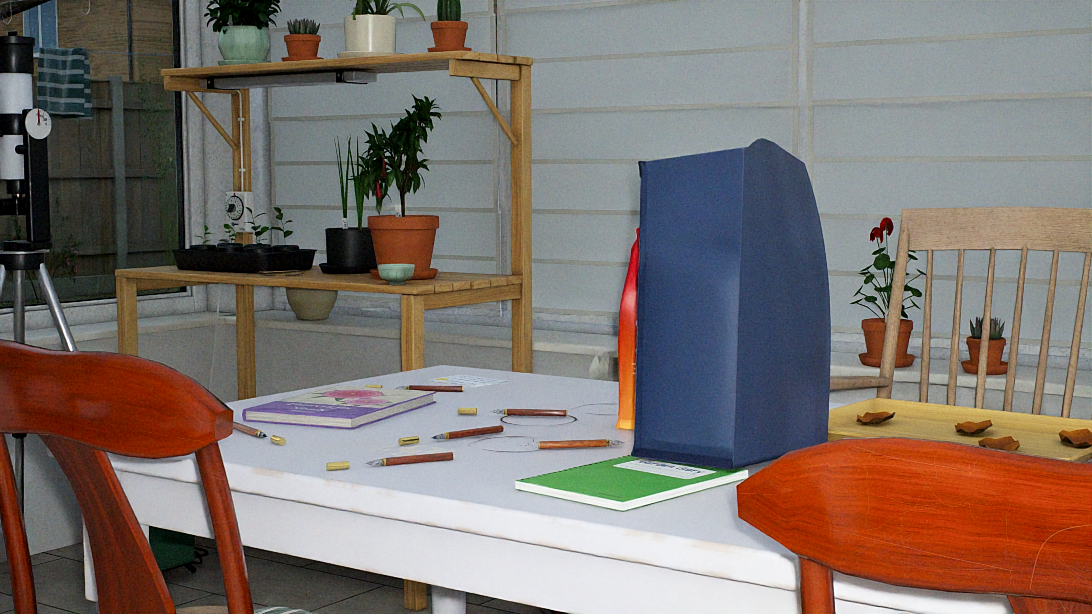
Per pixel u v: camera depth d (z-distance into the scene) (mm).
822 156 3558
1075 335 2968
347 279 3674
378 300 4441
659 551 1350
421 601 3521
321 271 3964
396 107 4320
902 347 3331
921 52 3387
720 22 3681
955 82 3346
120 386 1402
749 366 1587
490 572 1526
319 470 1641
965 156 3353
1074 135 3211
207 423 1354
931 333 3441
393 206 4367
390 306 4411
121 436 1407
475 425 1924
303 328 4333
